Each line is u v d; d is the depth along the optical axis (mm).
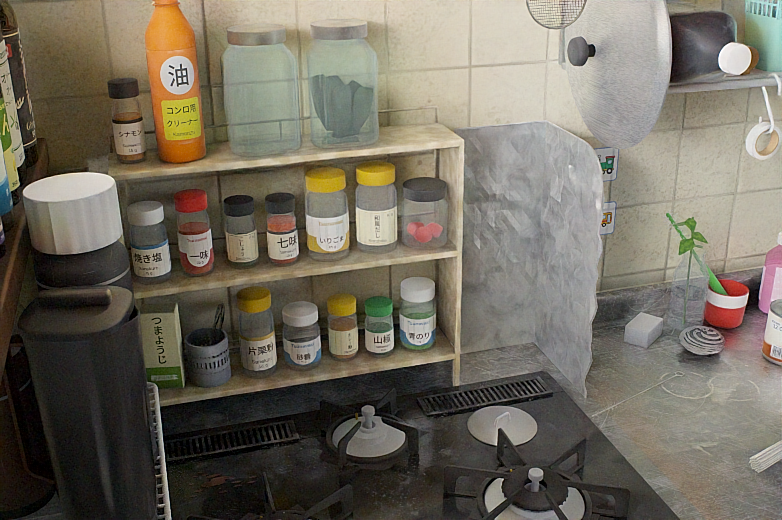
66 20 1040
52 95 1068
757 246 1487
